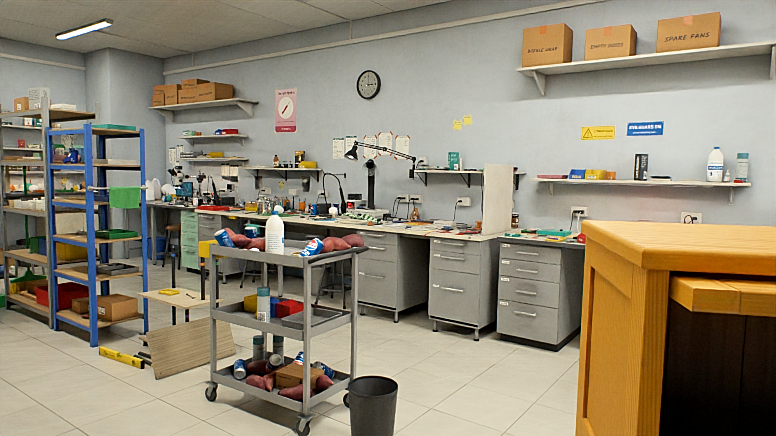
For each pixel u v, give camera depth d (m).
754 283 0.504
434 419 2.577
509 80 4.306
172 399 2.744
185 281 5.615
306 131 5.707
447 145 4.685
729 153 3.445
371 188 4.957
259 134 6.163
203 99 6.290
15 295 4.393
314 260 2.268
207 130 6.750
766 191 3.342
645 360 0.543
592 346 0.803
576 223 4.056
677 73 3.593
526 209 4.287
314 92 5.602
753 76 3.346
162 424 2.476
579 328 4.024
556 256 3.493
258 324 2.473
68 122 6.900
